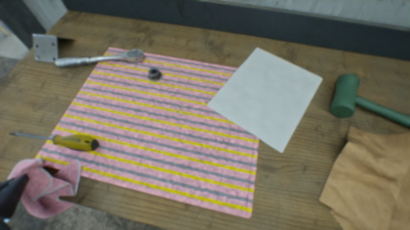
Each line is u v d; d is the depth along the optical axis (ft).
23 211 3.847
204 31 2.230
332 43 2.032
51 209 1.475
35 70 1.951
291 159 1.493
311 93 1.796
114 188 1.391
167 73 1.902
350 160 1.399
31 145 1.552
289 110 1.706
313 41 2.064
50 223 3.744
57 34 2.223
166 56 2.035
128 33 2.220
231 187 1.381
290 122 1.648
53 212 1.492
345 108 1.556
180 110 1.695
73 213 3.833
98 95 1.777
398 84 1.852
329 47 2.079
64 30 2.258
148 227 3.717
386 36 1.840
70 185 1.313
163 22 2.294
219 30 2.219
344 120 1.658
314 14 1.859
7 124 1.647
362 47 1.991
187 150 1.517
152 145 1.538
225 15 2.047
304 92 1.802
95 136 1.576
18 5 2.616
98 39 2.174
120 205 1.336
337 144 1.551
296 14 1.869
